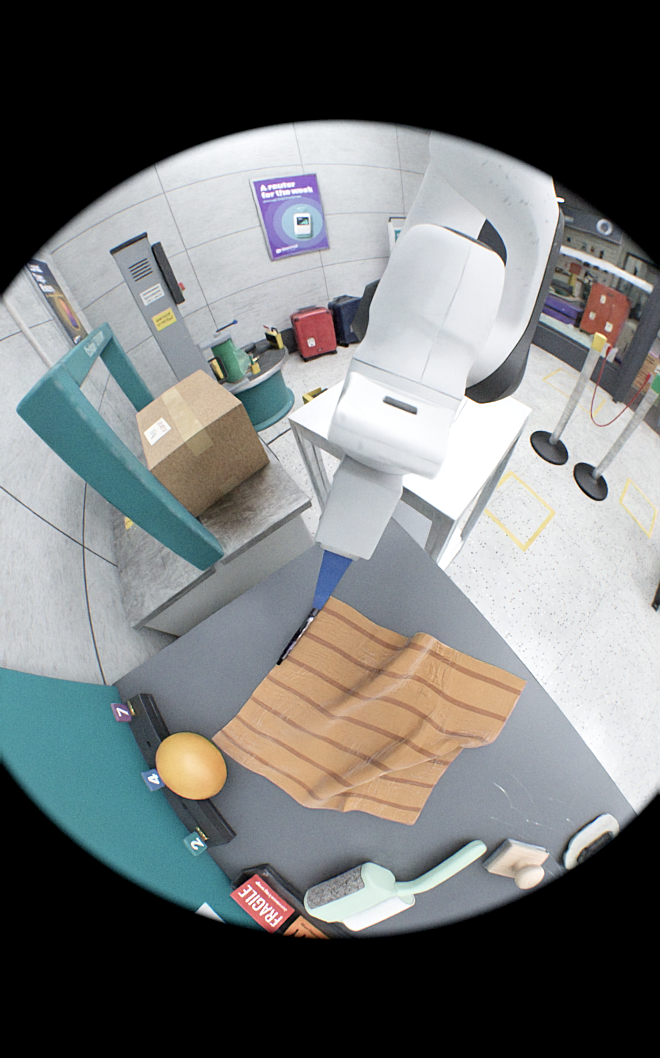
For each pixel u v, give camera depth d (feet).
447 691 0.994
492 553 4.219
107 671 1.219
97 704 0.870
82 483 2.036
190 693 1.100
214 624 1.270
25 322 1.106
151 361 5.635
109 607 1.658
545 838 0.455
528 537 4.237
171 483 1.726
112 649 1.408
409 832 0.663
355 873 0.499
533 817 0.555
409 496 1.648
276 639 1.207
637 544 3.652
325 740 0.955
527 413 1.803
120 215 1.818
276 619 1.253
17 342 1.017
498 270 0.329
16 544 0.893
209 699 1.083
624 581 3.414
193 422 1.687
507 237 0.390
